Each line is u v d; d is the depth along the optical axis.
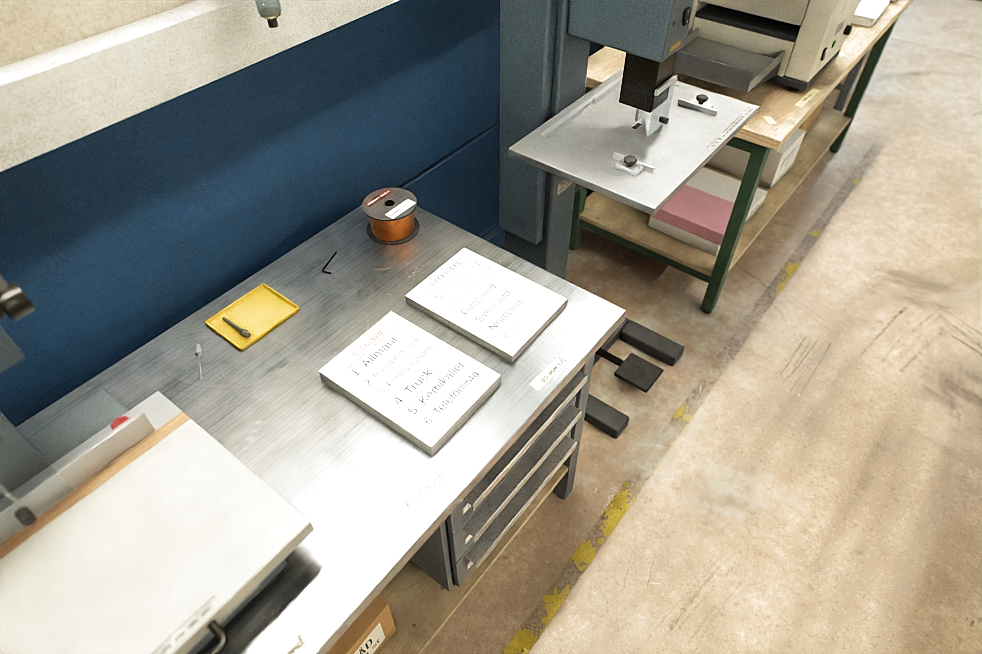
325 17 1.389
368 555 1.060
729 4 2.091
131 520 0.975
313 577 1.036
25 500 0.953
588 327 1.409
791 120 2.006
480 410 1.258
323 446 1.204
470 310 1.415
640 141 1.628
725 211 2.511
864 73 3.047
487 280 1.481
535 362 1.341
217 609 0.885
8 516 0.944
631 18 1.456
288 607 1.004
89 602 0.893
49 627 0.871
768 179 2.767
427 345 1.335
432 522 1.099
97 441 1.013
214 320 1.423
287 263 1.559
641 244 2.558
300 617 0.994
